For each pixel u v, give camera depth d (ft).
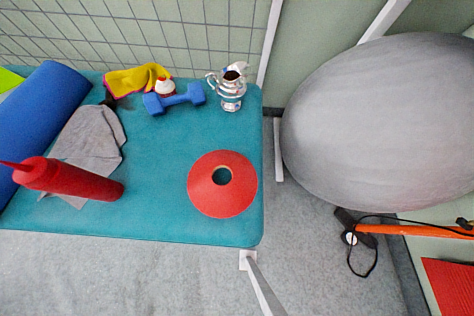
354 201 1.532
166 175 1.327
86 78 1.665
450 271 1.702
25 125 1.268
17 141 1.226
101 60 2.686
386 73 1.144
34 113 1.315
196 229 1.180
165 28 2.156
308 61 2.438
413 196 1.243
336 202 1.747
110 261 2.411
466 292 1.579
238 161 1.237
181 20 1.970
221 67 2.643
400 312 2.262
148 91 1.685
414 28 1.952
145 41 2.338
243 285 2.337
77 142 1.428
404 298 2.324
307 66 2.515
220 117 1.603
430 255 2.094
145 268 2.387
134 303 2.212
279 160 3.121
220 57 2.482
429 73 1.033
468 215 1.789
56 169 0.774
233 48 2.338
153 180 1.305
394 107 1.088
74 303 2.192
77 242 2.503
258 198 1.311
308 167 1.657
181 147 1.445
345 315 2.229
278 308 1.001
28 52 2.547
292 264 2.469
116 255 2.446
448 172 1.077
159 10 1.972
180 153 1.418
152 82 1.649
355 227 2.588
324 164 1.482
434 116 1.008
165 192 1.268
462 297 1.602
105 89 1.624
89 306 2.184
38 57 2.591
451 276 1.691
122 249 2.482
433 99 1.006
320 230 2.691
